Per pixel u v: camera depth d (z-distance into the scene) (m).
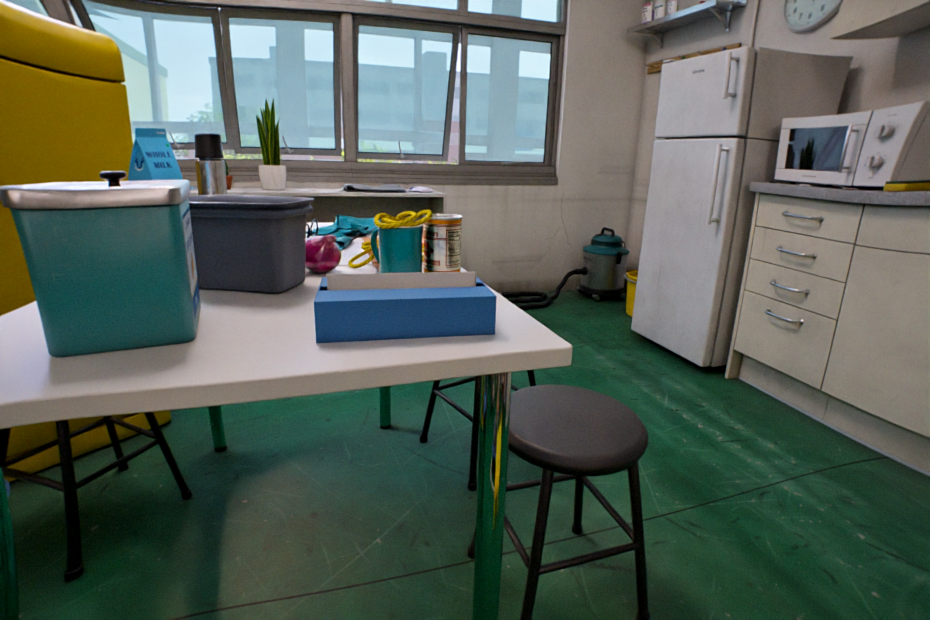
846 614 1.073
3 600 0.515
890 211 1.541
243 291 0.764
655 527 1.315
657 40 3.269
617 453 0.875
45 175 1.343
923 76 1.942
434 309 0.575
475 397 1.432
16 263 1.327
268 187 2.728
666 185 2.432
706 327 2.236
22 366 0.474
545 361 0.561
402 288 0.633
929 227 1.463
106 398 0.429
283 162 2.968
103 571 1.114
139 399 0.438
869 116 1.655
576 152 3.493
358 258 0.993
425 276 0.633
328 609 1.044
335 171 3.056
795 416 1.913
